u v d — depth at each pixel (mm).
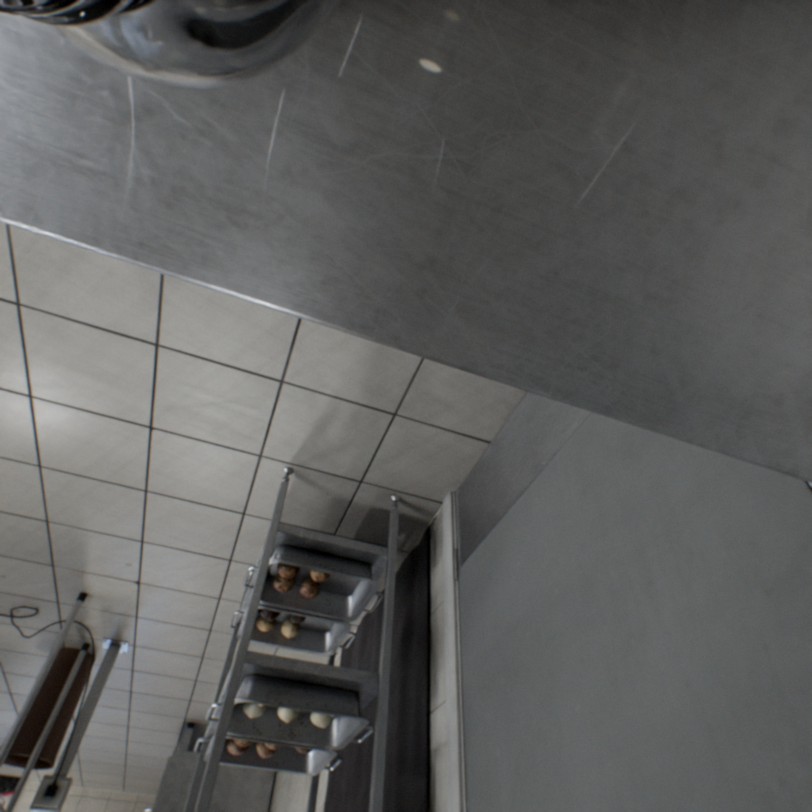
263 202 140
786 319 160
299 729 1403
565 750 842
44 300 1221
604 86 121
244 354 1311
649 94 122
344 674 1271
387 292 158
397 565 1940
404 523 1766
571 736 839
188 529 1819
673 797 640
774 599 592
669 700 685
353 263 152
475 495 1476
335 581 1633
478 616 1255
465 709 1187
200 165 134
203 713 3039
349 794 1734
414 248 148
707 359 171
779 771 537
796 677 547
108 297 1211
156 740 3395
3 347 1314
